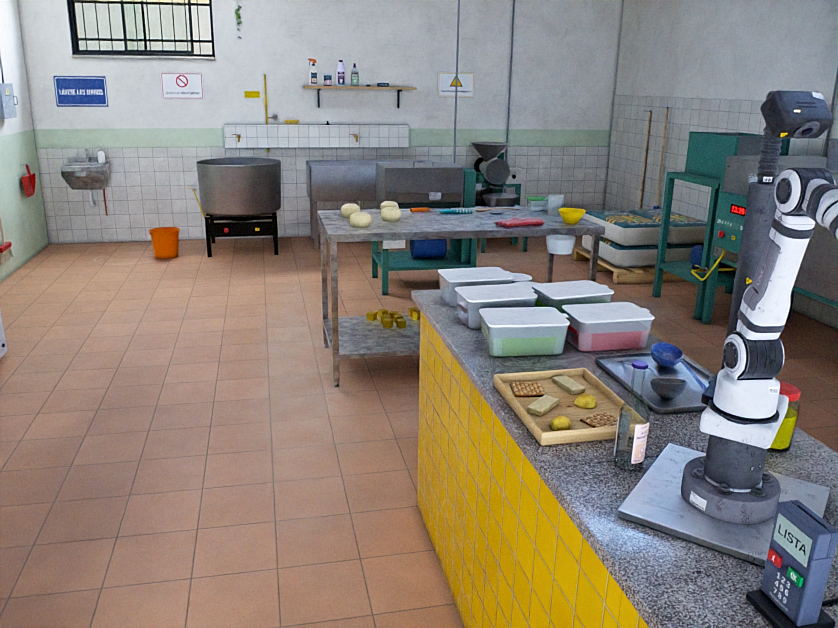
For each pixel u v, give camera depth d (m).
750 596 1.075
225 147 7.561
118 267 6.647
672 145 7.265
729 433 1.238
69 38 7.019
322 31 7.510
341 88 7.499
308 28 7.471
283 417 3.719
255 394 3.987
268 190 7.064
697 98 6.814
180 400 3.893
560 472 1.444
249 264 6.833
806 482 1.386
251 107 7.589
